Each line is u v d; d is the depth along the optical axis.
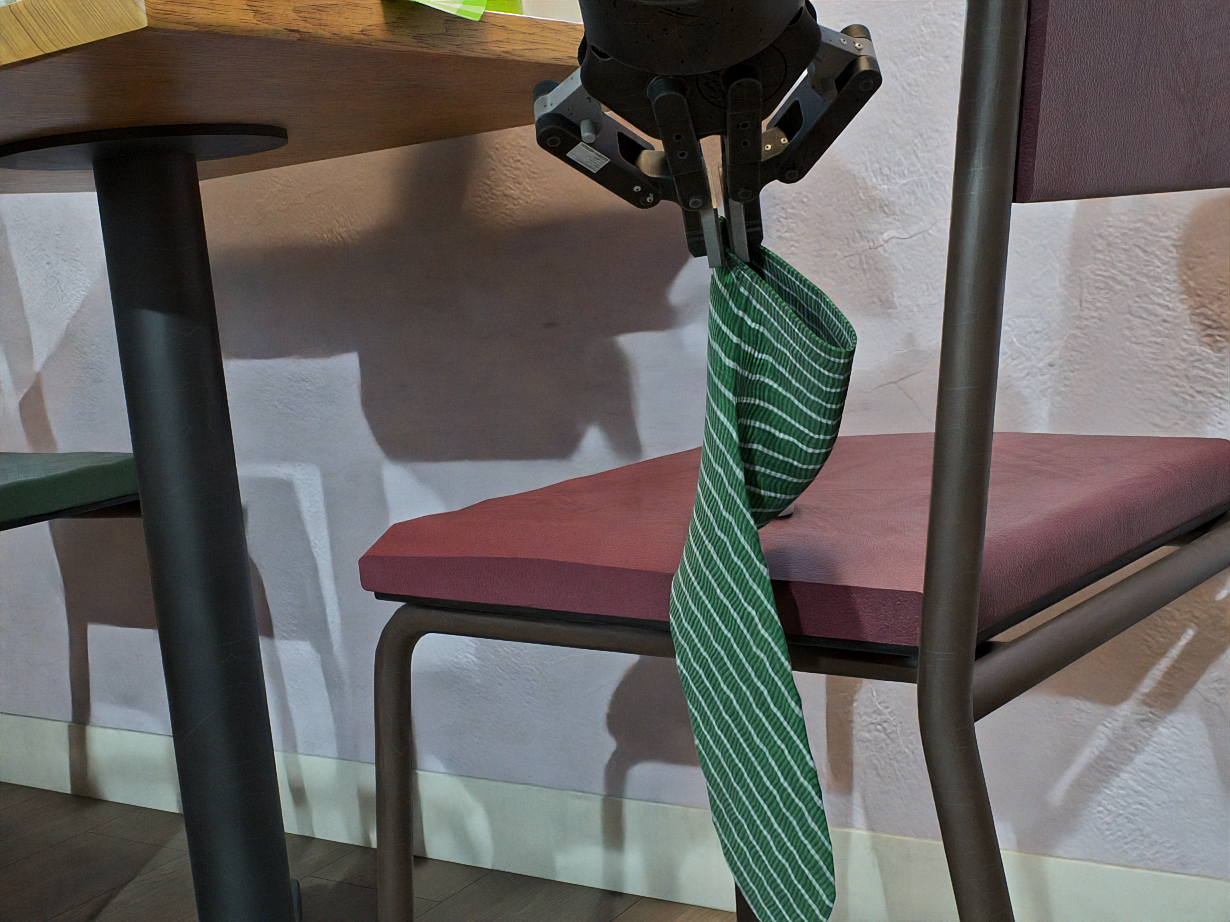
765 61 0.523
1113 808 1.172
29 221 1.793
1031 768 1.204
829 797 1.311
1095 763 1.174
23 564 1.907
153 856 1.669
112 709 1.853
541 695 1.472
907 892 1.276
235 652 1.177
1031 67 0.553
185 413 1.146
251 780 1.189
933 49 1.156
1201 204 1.067
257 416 1.630
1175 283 1.085
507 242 1.409
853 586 0.652
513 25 0.919
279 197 1.561
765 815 0.630
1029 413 1.159
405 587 0.846
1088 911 1.189
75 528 1.837
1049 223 1.128
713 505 0.635
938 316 1.188
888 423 1.225
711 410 0.631
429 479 1.508
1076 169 0.586
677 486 0.919
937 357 1.193
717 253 0.603
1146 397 1.109
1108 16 0.585
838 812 1.309
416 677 1.561
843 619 0.658
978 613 0.638
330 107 1.053
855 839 1.295
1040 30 0.549
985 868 0.596
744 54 0.488
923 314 1.194
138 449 1.158
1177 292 1.085
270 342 1.602
